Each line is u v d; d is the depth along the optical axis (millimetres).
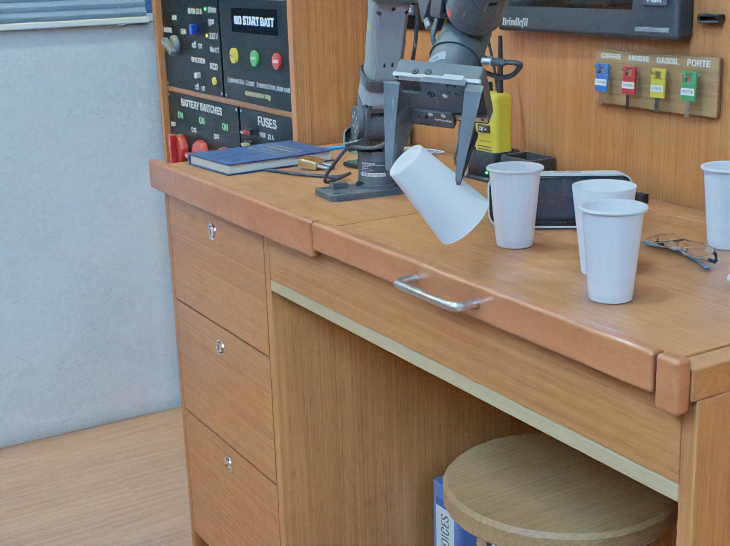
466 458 1611
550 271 1290
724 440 1015
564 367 1139
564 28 1705
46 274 2787
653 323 1100
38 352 2820
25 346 2800
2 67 2627
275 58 2237
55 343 2838
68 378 2875
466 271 1301
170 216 2065
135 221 2875
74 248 2809
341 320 1545
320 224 1502
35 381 2833
